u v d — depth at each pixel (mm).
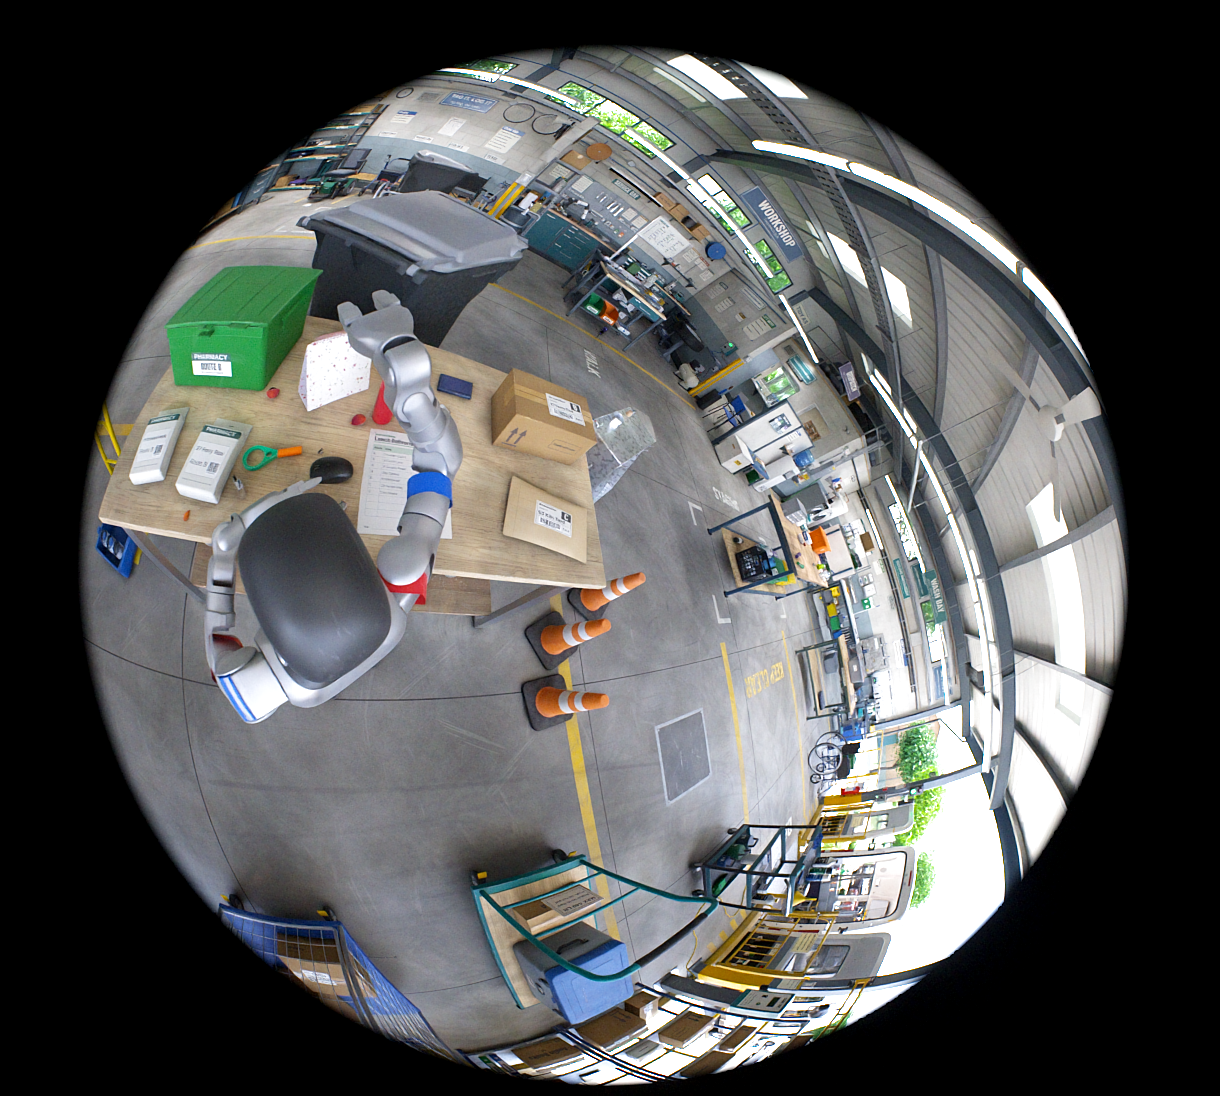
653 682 2237
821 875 1274
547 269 3786
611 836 1530
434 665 1321
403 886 732
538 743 1514
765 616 4138
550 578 840
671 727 2200
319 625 150
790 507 3186
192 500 255
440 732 1218
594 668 1937
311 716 852
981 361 1212
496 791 1262
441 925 701
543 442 894
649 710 2116
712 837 2059
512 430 813
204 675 521
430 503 411
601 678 1945
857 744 3722
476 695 1404
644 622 2388
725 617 3289
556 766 1523
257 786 526
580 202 2919
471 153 1675
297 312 350
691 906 1604
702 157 2090
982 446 2092
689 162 2254
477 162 1914
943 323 1491
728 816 2285
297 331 428
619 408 3312
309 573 149
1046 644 1055
